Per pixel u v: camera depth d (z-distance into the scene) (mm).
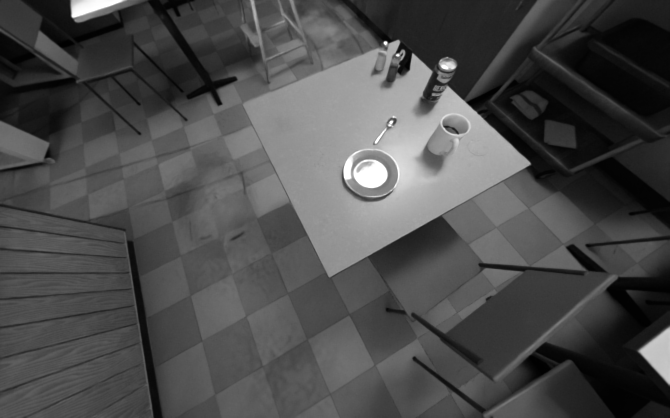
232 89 1771
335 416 961
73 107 1790
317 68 1812
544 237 1202
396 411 957
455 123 530
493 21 1052
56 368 701
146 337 1104
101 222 1380
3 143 1327
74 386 719
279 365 1043
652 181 1160
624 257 1142
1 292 669
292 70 1818
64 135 1678
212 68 1882
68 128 1704
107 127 1686
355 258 488
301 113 657
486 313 500
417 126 616
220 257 1255
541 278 501
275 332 1097
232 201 1387
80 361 764
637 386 605
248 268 1223
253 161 1494
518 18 963
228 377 1036
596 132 1238
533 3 899
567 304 400
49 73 1811
